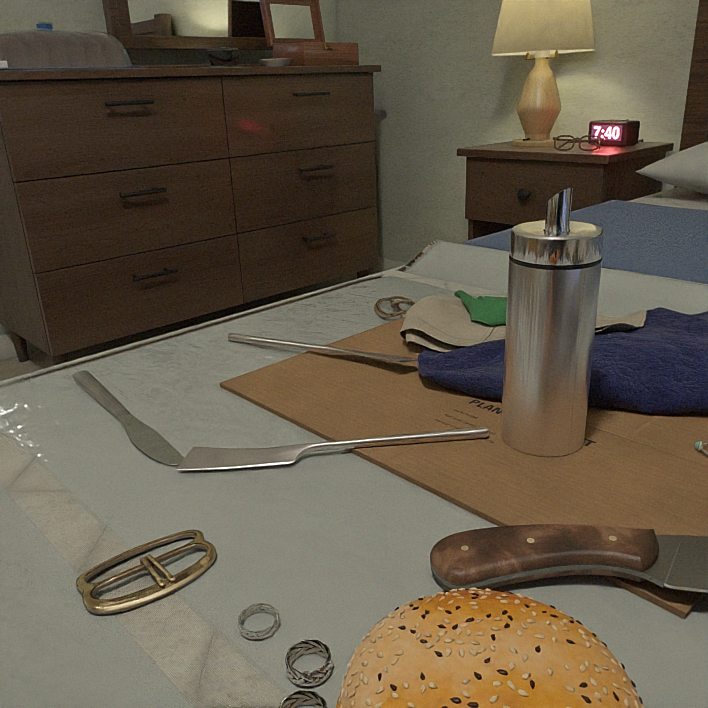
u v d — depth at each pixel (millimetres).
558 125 2212
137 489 473
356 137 2401
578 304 440
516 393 476
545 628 232
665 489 437
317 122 2268
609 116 2083
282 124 2175
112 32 2082
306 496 457
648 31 1934
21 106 1647
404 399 577
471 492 442
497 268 992
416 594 365
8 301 2014
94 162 1799
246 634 337
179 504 454
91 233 1840
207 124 1996
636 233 1152
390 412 555
